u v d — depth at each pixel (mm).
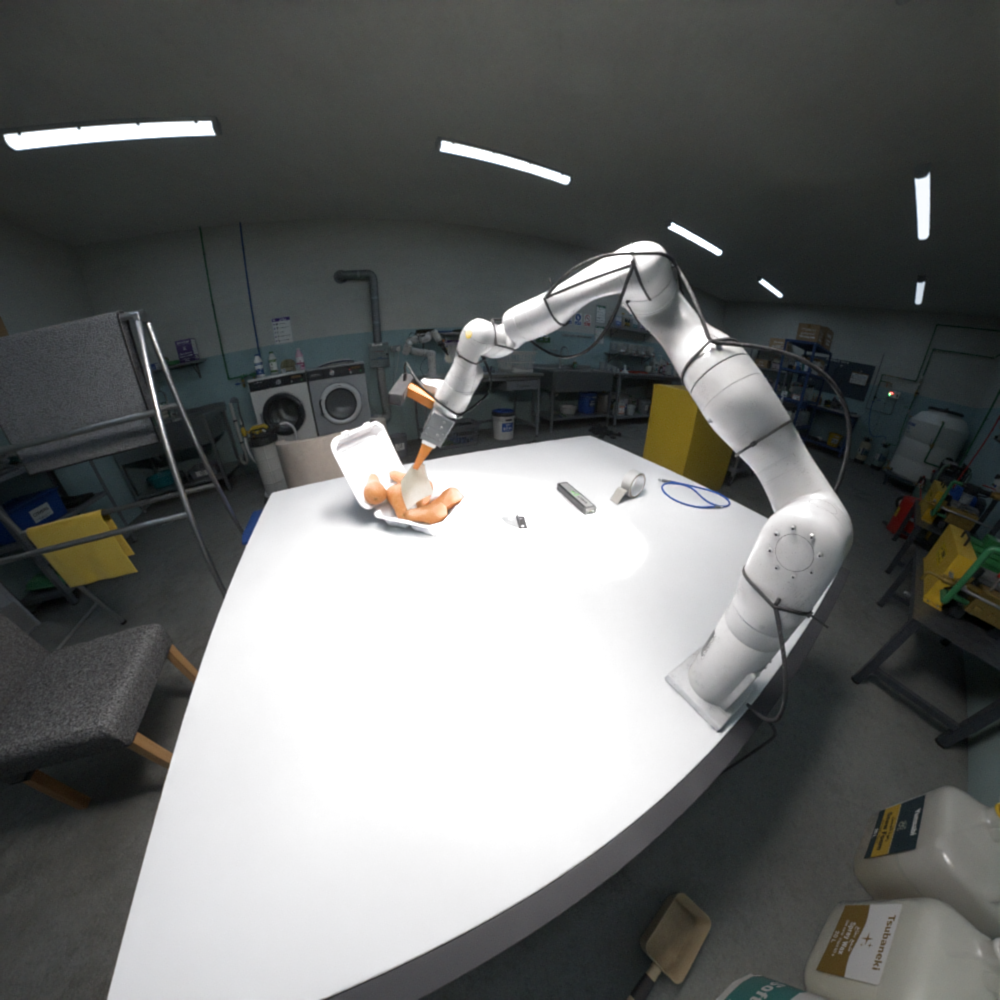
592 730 364
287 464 1642
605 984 330
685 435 2154
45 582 1028
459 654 485
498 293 3686
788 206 1670
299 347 2921
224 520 2182
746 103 879
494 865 221
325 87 878
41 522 1014
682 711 374
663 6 529
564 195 2295
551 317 448
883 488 2971
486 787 299
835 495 247
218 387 2637
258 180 1486
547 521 865
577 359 4714
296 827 229
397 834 242
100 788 495
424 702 403
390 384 3642
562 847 237
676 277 4693
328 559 695
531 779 309
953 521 1147
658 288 342
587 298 393
